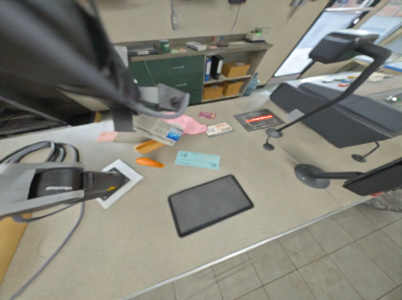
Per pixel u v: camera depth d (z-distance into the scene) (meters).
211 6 0.921
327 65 2.059
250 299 0.676
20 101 0.836
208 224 0.229
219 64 1.231
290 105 0.429
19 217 0.143
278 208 0.254
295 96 0.401
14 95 0.816
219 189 0.276
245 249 0.214
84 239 0.224
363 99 0.281
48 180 0.151
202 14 0.952
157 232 0.230
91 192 0.208
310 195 0.270
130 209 0.255
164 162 0.325
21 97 0.851
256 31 1.104
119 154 0.343
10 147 0.361
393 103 0.255
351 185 0.202
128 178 0.281
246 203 0.257
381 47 0.155
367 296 0.680
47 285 0.189
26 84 0.919
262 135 0.385
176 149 0.352
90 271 0.198
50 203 0.139
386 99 0.264
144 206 0.258
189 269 0.199
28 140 0.378
